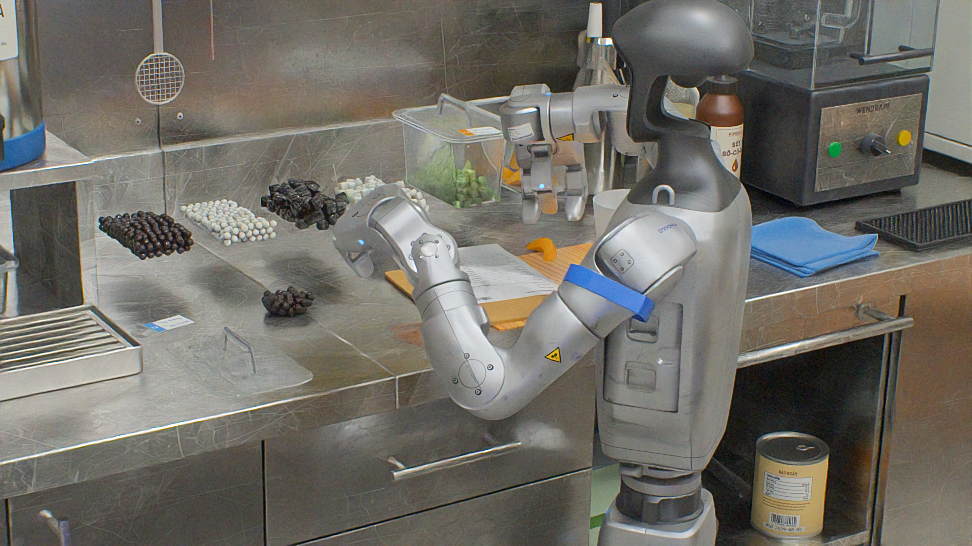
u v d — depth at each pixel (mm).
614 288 1746
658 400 1867
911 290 2392
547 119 2193
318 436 2006
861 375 2532
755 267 2356
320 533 2046
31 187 2212
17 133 2024
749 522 2582
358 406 1973
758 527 2557
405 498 2096
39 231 2214
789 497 2514
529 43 2733
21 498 1835
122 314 2149
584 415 2205
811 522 2535
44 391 1926
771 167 2616
